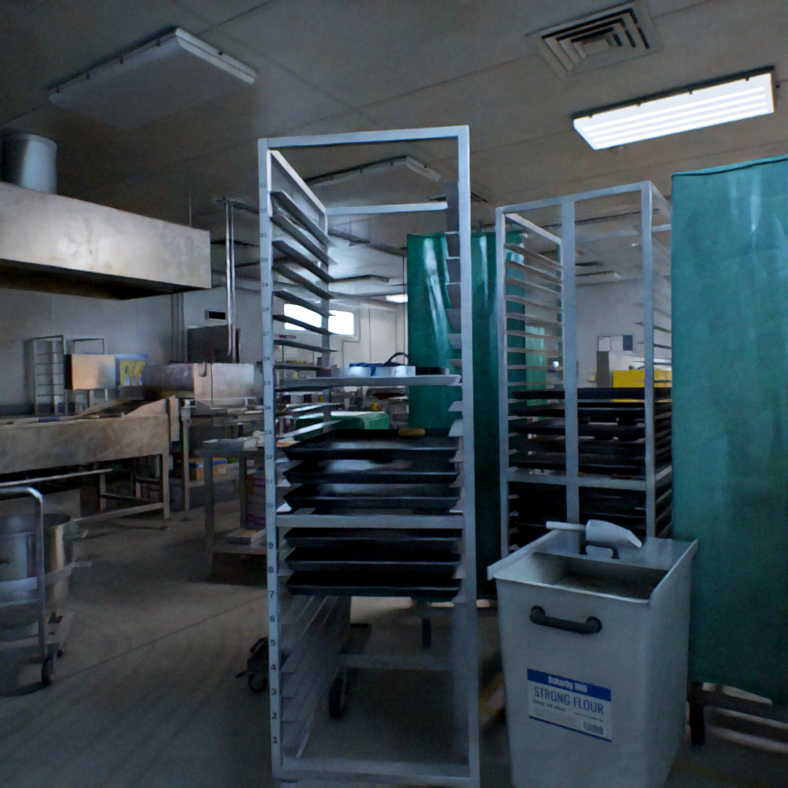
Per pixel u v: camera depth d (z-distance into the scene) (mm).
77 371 5391
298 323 1828
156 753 2008
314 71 3738
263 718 2206
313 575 1790
